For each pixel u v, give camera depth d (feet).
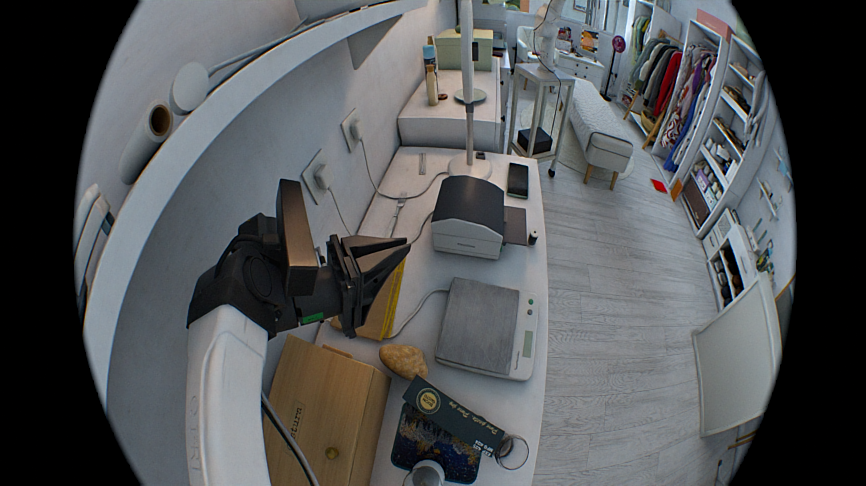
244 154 0.917
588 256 4.532
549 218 5.204
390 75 2.441
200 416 0.206
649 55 4.851
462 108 2.738
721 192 2.934
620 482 1.907
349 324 0.881
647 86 5.555
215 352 0.305
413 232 2.144
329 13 0.803
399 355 1.374
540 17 3.085
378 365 1.527
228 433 0.234
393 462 1.144
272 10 0.753
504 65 4.442
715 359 1.881
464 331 1.523
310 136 1.427
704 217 3.835
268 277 0.574
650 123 6.111
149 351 0.352
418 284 1.855
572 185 5.757
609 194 5.484
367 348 1.599
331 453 0.819
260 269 0.541
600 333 3.596
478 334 1.501
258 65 0.367
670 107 4.761
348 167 1.981
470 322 1.553
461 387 1.404
